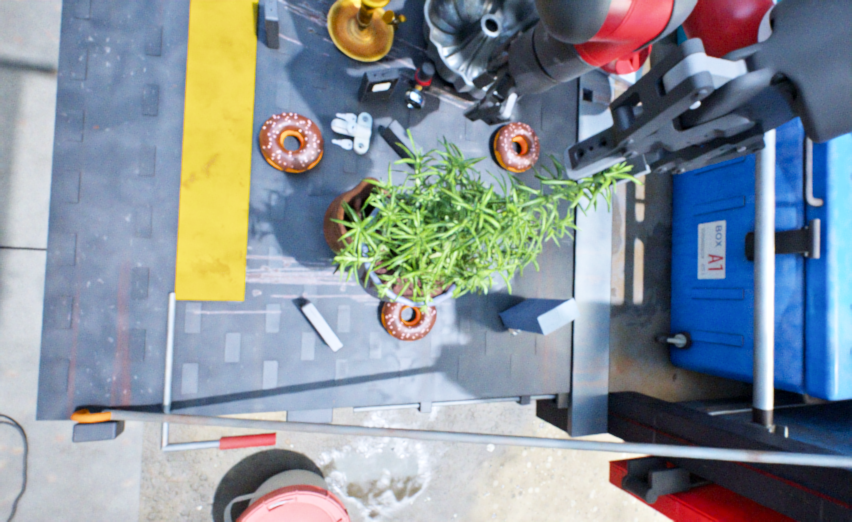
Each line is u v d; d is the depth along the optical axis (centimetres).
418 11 93.3
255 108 81.4
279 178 82.7
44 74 127.5
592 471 195.9
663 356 116.9
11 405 123.5
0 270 123.2
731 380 126.1
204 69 77.9
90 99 74.9
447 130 95.4
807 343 86.5
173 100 76.6
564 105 106.7
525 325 88.8
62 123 74.2
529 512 183.8
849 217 84.9
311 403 84.1
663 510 90.6
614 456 200.5
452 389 94.7
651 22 45.0
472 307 96.8
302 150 80.6
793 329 88.8
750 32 72.3
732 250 101.8
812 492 66.8
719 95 23.0
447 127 95.4
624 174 30.6
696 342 109.8
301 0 84.8
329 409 86.4
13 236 124.3
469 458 174.3
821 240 84.8
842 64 20.2
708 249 107.7
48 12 128.1
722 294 103.3
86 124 74.7
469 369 96.3
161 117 76.1
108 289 74.4
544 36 54.6
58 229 73.7
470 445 174.5
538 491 185.5
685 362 112.7
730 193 102.9
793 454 61.2
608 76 111.8
